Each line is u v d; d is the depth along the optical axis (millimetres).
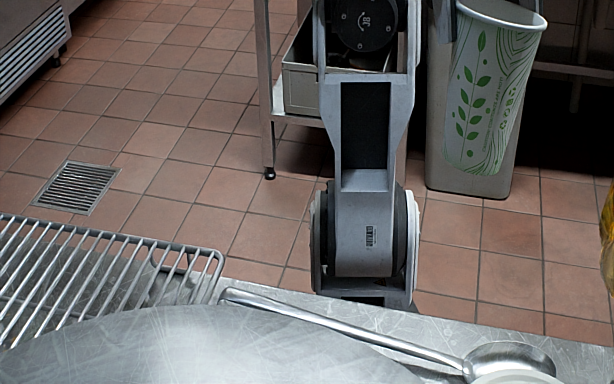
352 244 1200
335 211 1187
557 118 2808
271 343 347
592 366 681
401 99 1101
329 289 1268
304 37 2595
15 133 2854
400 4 1075
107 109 2970
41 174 2625
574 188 2455
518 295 2073
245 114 2900
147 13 3716
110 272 756
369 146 1189
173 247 783
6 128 2887
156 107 2966
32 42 2981
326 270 1240
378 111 1157
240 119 2876
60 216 2429
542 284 2107
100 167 2646
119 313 378
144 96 3042
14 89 2892
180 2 3808
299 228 2346
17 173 2640
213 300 770
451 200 2429
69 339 358
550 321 1989
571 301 2044
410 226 1209
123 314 376
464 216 2361
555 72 2793
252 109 2928
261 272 2189
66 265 763
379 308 753
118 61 3305
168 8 3752
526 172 2537
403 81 1093
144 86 3110
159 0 3844
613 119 2792
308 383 322
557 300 2050
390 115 1116
